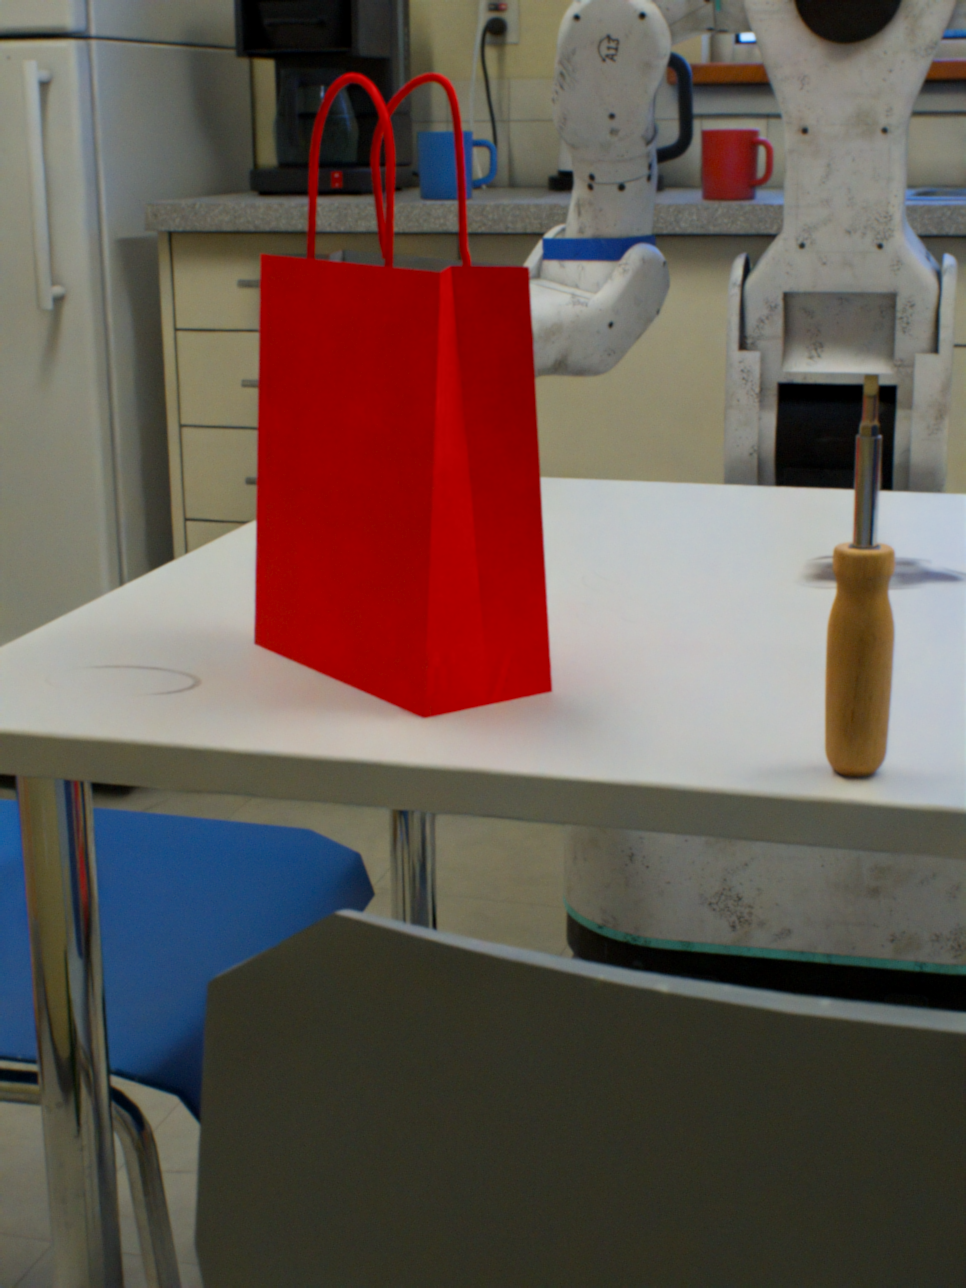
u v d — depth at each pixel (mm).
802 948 1888
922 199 2614
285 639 1094
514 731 960
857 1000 1892
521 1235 505
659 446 2747
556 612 1192
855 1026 442
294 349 1055
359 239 2791
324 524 1046
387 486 990
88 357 2858
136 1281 1786
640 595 1232
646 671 1062
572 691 1027
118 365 2935
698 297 2678
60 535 2945
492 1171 500
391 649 1002
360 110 3100
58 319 2855
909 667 1065
